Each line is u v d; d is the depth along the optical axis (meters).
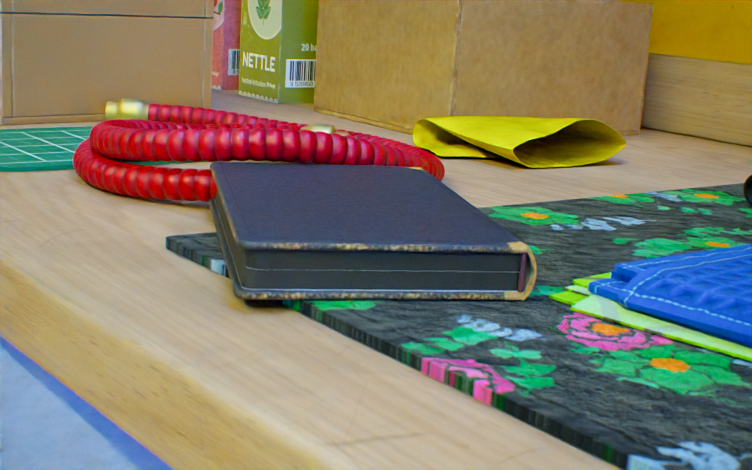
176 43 0.816
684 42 0.924
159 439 0.330
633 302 0.370
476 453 0.273
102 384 0.358
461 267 0.384
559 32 0.823
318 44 0.906
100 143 0.547
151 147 0.520
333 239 0.376
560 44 0.826
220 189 0.450
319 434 0.279
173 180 0.521
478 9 0.776
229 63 1.033
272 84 0.961
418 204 0.443
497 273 0.387
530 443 0.281
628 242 0.492
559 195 0.616
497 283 0.388
